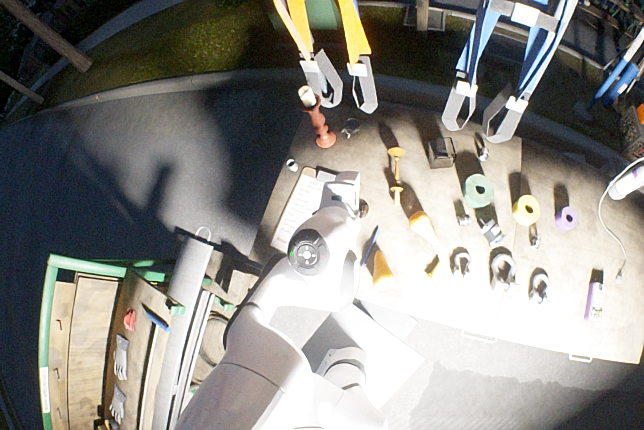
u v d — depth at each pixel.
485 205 0.726
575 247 0.609
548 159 0.704
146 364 0.922
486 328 0.657
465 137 0.817
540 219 0.676
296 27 0.598
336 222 0.421
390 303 0.763
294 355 0.263
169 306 0.953
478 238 0.732
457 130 0.831
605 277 0.536
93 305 0.960
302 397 0.237
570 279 0.593
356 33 0.563
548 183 0.689
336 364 0.648
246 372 0.222
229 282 1.667
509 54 1.551
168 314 0.946
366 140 0.915
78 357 0.863
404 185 0.839
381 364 0.738
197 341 1.325
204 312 1.356
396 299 0.761
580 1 1.302
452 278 0.728
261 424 0.184
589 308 0.522
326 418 0.399
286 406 0.212
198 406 0.184
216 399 0.191
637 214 0.512
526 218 0.653
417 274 0.762
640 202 0.511
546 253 0.645
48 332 0.671
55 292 0.713
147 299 0.995
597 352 0.479
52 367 0.668
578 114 1.244
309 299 0.442
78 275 0.885
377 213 0.842
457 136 0.826
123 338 0.972
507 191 0.733
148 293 1.000
